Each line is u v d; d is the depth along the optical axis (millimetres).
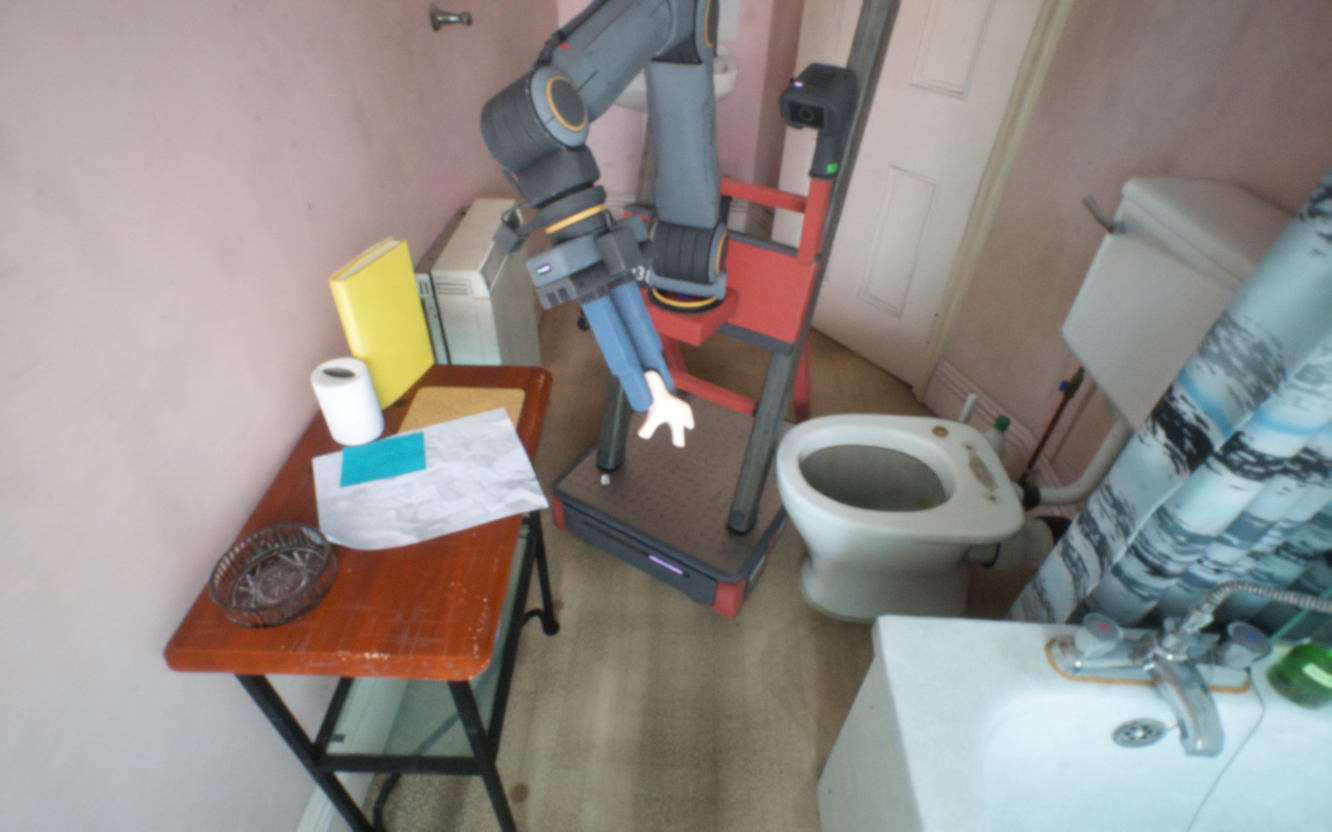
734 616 1535
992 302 1905
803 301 1257
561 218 590
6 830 590
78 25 614
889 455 1559
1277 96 1150
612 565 1701
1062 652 881
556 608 1597
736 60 2795
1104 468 1359
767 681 1462
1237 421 718
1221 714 865
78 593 642
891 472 1567
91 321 639
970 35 1741
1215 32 1267
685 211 1145
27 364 580
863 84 1112
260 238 885
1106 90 1476
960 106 1819
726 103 2908
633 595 1631
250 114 852
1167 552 881
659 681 1457
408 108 1327
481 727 868
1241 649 833
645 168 1369
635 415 1869
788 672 1480
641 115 2708
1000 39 1676
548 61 599
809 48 2138
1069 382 1602
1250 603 984
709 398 1544
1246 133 1206
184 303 756
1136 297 1189
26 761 603
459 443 956
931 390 2200
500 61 1940
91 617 658
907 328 2246
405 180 1333
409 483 895
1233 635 842
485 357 1545
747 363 2418
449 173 1578
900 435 1508
